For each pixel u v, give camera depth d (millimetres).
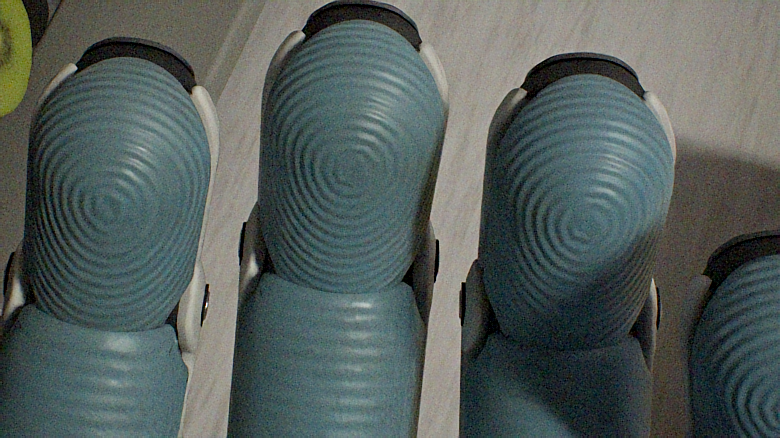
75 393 114
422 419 498
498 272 110
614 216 101
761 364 91
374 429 120
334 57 106
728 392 93
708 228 518
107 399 114
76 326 114
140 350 115
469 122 547
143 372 115
